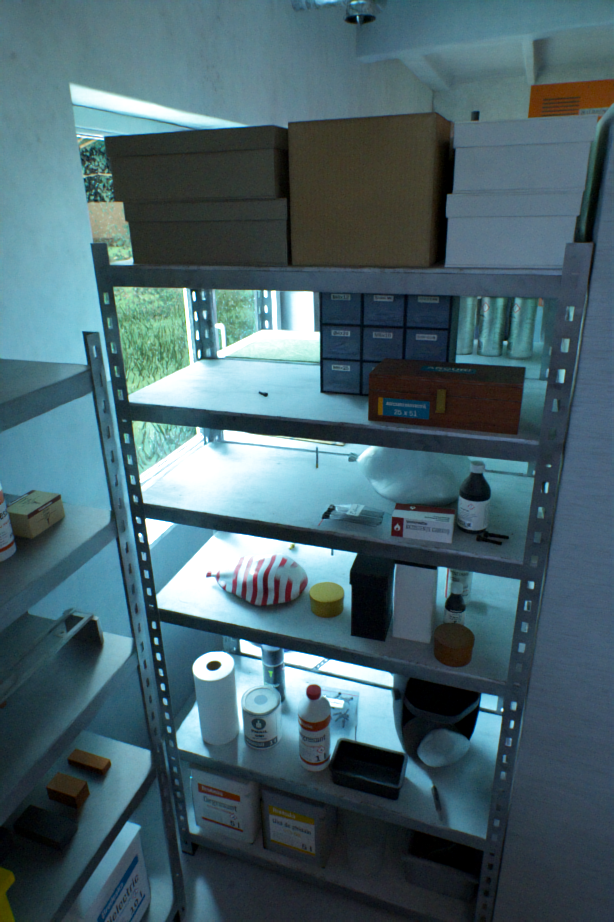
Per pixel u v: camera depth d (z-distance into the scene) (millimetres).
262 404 1262
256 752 1666
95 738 1523
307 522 1289
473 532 1222
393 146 962
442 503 1310
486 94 5914
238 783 1690
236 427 1233
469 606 1481
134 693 2051
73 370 1075
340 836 1795
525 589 1150
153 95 1793
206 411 1242
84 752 1461
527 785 1343
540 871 1425
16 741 1099
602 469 1036
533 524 1097
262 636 1423
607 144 918
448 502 1310
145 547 1436
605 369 976
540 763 1309
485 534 1210
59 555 1075
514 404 1050
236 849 1770
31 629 1389
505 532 1232
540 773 1318
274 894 1744
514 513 1305
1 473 1408
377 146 969
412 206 984
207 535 2436
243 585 1502
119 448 1824
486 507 1206
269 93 2533
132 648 1322
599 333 959
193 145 1065
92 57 1539
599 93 3781
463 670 1281
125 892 1505
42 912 1150
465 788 1551
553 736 1272
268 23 2453
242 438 1755
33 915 1146
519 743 1315
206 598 1534
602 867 1359
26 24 1337
